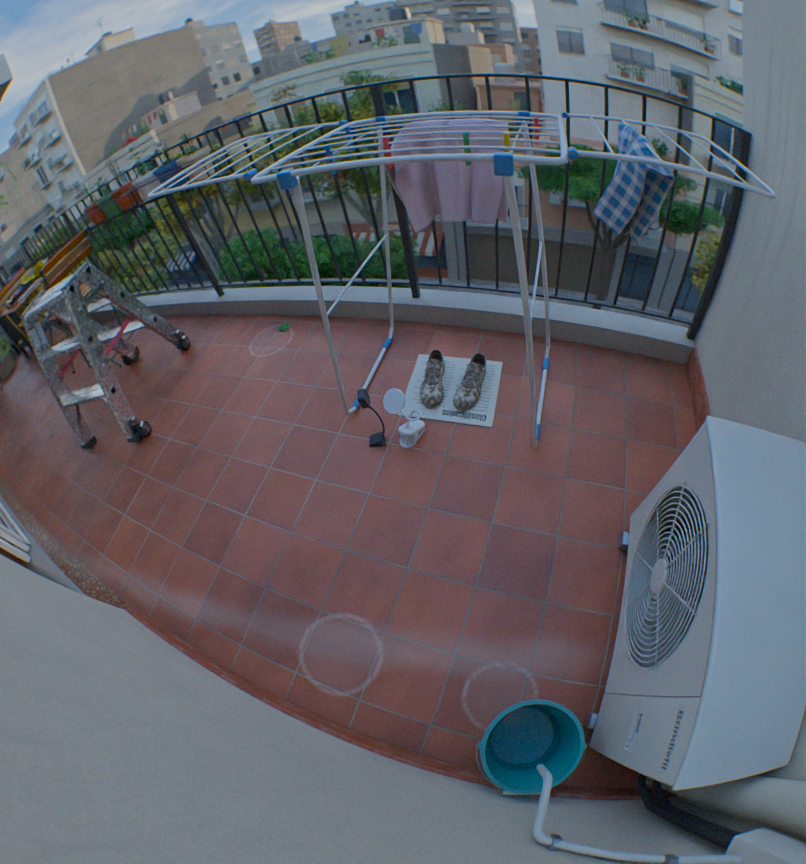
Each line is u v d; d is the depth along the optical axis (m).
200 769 0.337
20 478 1.672
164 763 0.302
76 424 1.520
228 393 1.630
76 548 1.301
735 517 0.464
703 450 0.578
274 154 1.171
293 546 1.165
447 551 1.075
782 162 0.379
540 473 1.156
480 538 1.078
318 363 1.623
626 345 1.348
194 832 0.190
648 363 1.320
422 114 0.835
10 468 1.764
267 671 0.950
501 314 1.470
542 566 0.996
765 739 0.239
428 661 0.910
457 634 0.938
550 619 0.910
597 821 0.399
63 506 1.456
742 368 0.828
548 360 1.385
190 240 1.659
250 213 1.449
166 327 1.771
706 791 0.306
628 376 1.302
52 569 1.251
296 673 0.938
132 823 0.148
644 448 1.128
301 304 1.796
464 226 1.246
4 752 0.102
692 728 0.324
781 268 0.559
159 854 0.124
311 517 1.212
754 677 0.316
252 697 0.815
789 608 0.349
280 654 0.975
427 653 0.922
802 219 0.394
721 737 0.285
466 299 1.546
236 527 1.237
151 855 0.116
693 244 0.929
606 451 1.152
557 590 0.950
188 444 1.502
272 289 1.894
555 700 0.787
